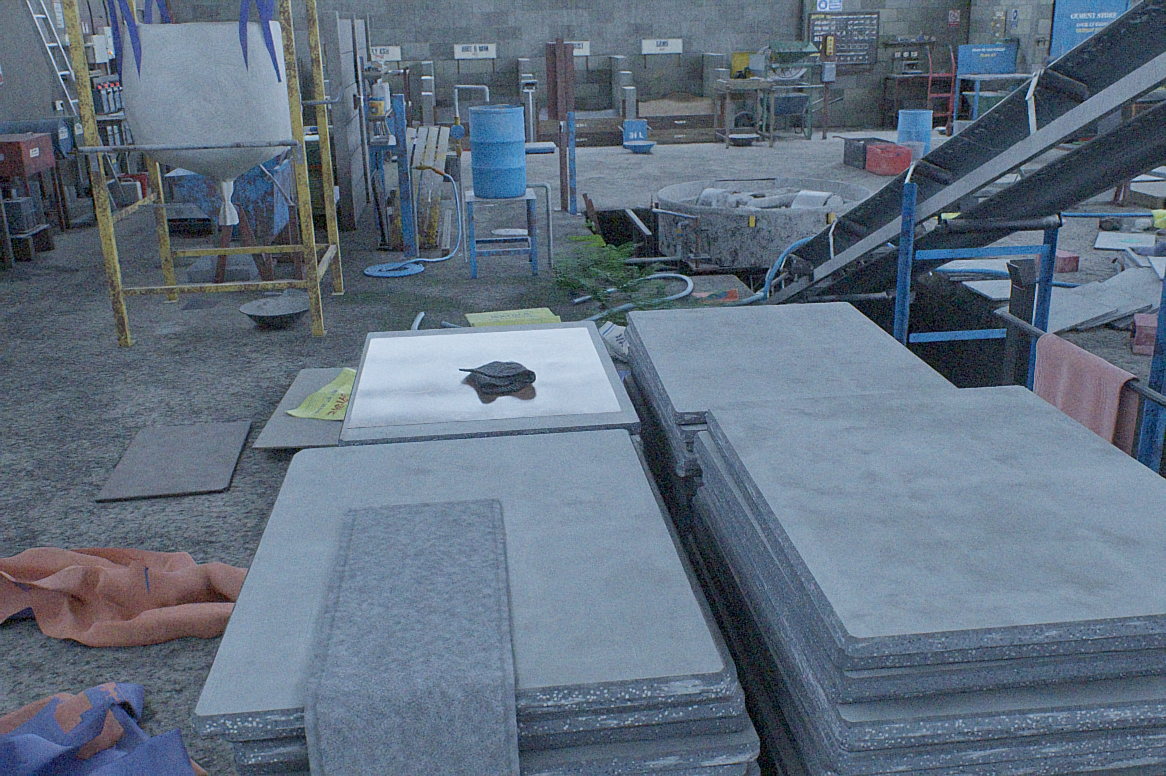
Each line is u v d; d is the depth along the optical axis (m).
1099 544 1.062
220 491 4.382
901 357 1.844
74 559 3.677
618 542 1.175
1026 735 0.972
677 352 1.902
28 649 3.308
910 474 1.232
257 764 0.930
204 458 4.693
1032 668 0.943
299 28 16.641
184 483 4.441
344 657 0.968
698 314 2.141
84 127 6.043
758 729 1.230
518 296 7.389
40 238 9.291
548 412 1.683
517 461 1.398
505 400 1.740
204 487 4.397
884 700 0.964
